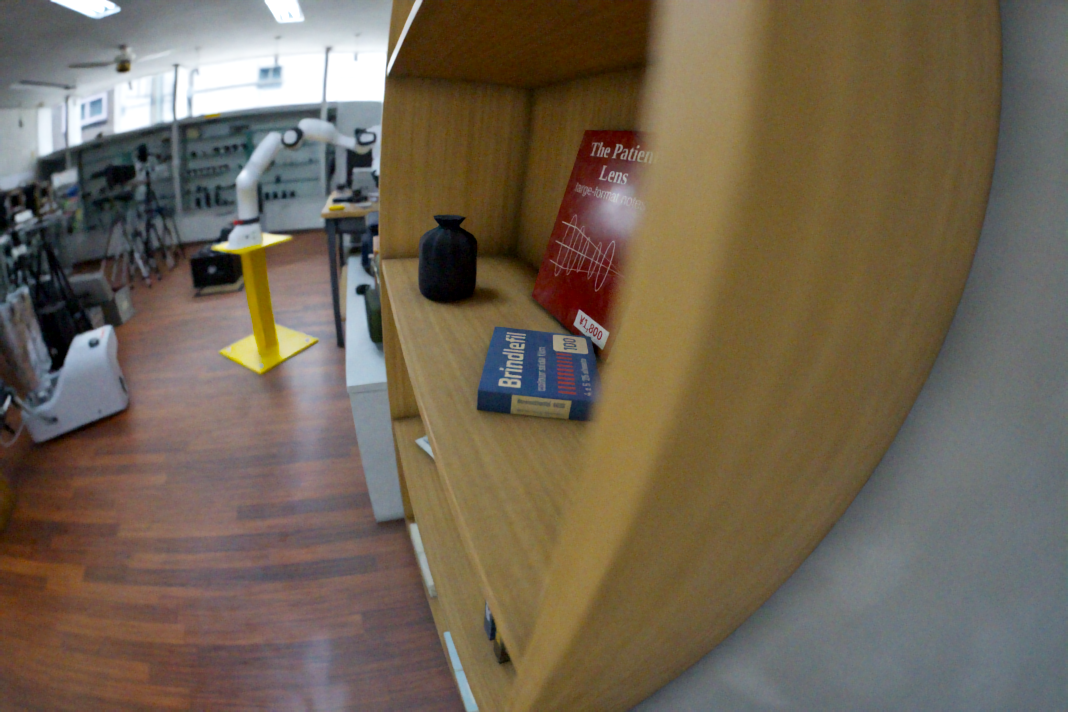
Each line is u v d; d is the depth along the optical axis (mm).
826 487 141
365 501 1264
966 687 96
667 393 56
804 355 65
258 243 1770
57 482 858
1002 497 125
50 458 933
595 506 77
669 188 50
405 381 903
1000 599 103
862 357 85
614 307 439
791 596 298
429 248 540
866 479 225
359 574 1004
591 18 276
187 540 925
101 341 1255
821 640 252
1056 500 82
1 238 1393
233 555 940
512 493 270
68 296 1712
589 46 364
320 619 842
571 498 270
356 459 1440
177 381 1662
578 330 496
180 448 1271
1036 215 97
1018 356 122
